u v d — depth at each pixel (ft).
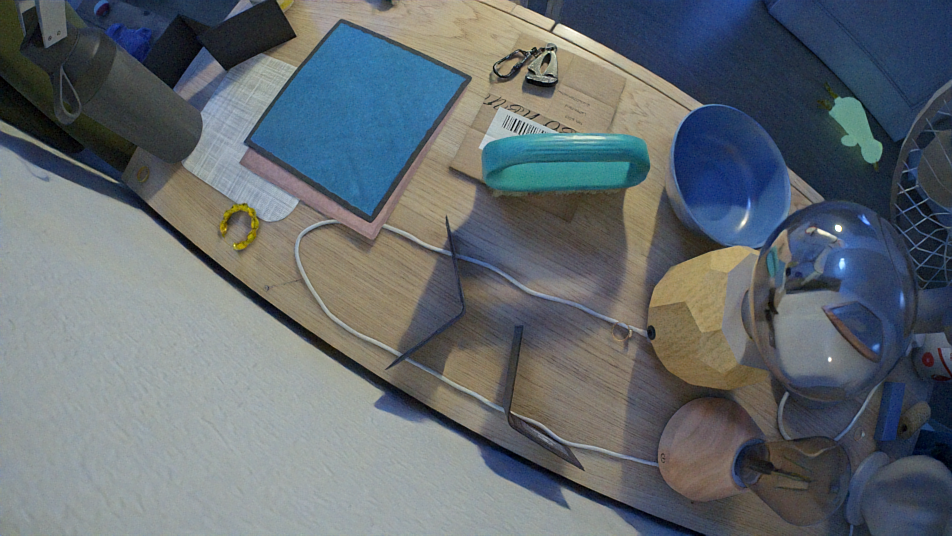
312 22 1.416
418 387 1.217
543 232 1.284
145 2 4.778
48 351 0.331
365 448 0.763
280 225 1.292
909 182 4.251
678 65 4.437
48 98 0.867
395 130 1.329
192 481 0.360
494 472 1.035
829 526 1.091
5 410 0.201
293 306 1.253
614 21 4.526
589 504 1.125
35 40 0.545
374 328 1.243
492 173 1.122
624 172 1.159
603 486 1.164
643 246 1.277
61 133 1.076
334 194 1.298
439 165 1.318
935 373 1.042
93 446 0.281
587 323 1.243
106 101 0.857
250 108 1.355
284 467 0.524
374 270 1.269
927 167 0.633
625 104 1.352
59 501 0.187
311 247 1.281
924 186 0.688
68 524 0.176
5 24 0.549
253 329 1.030
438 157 1.322
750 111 4.356
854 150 4.307
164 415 0.433
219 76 1.388
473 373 1.223
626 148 1.046
